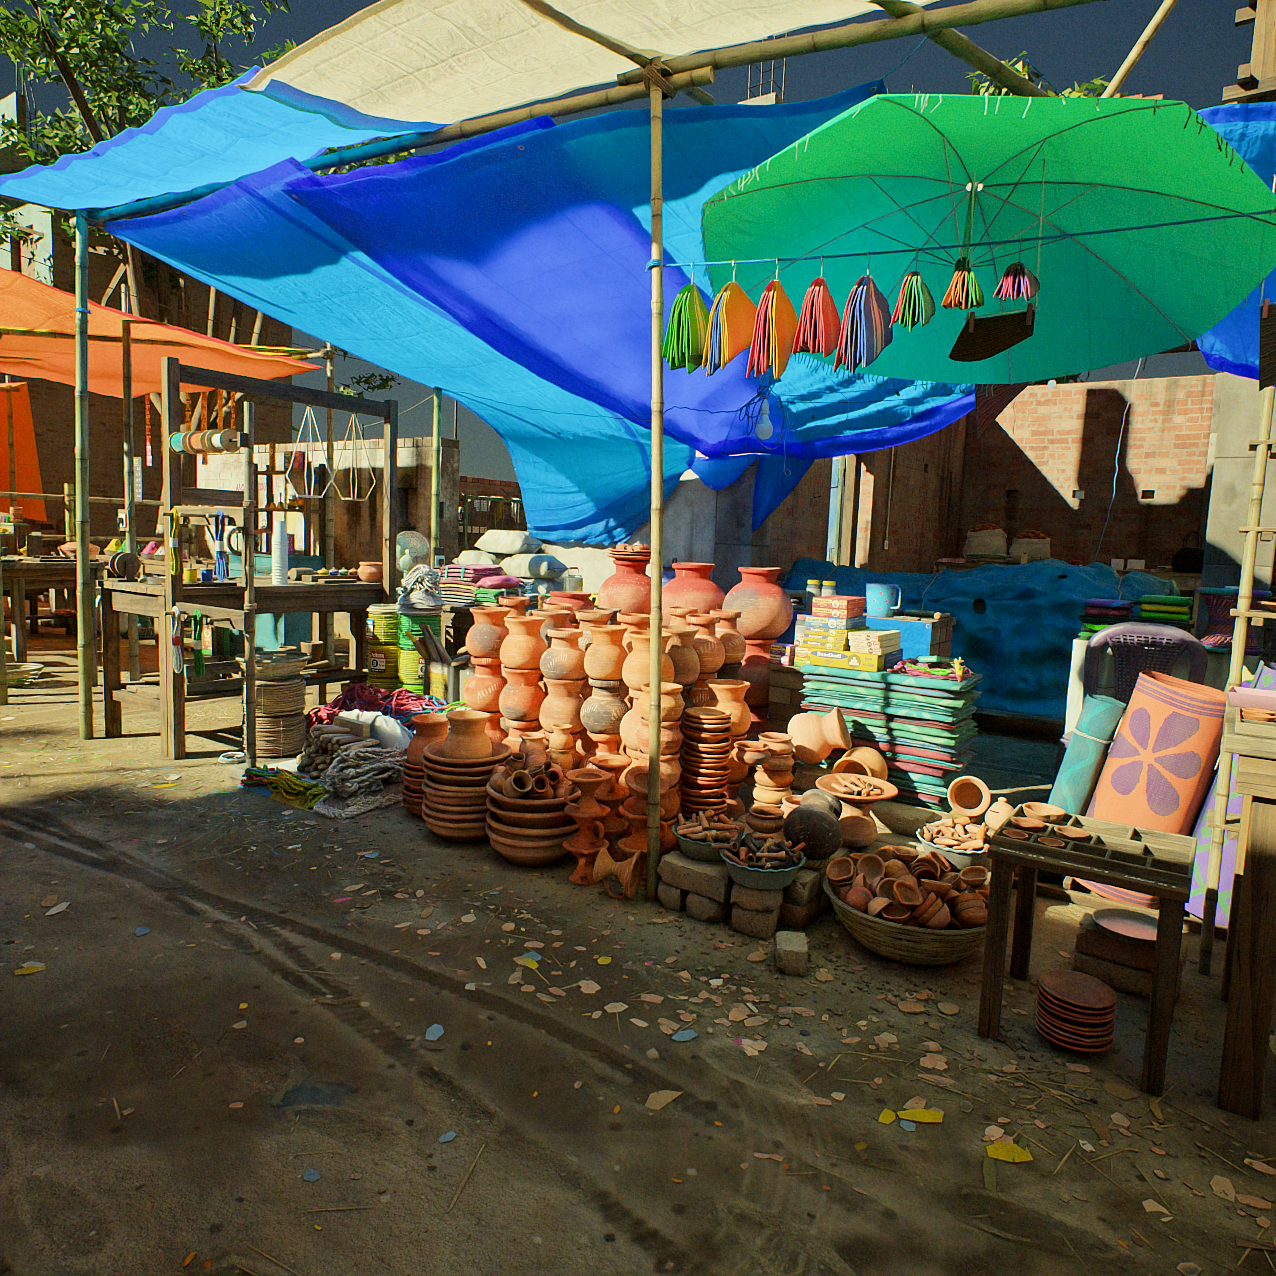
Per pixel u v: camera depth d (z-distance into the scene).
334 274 4.202
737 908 2.492
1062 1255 1.397
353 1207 1.433
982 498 10.437
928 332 3.332
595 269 3.742
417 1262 1.334
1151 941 2.181
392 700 4.446
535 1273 1.323
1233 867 2.615
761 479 5.918
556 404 5.784
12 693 5.420
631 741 3.086
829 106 2.657
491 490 13.650
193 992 2.070
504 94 2.935
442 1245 1.368
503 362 5.107
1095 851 1.948
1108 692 3.650
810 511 6.912
